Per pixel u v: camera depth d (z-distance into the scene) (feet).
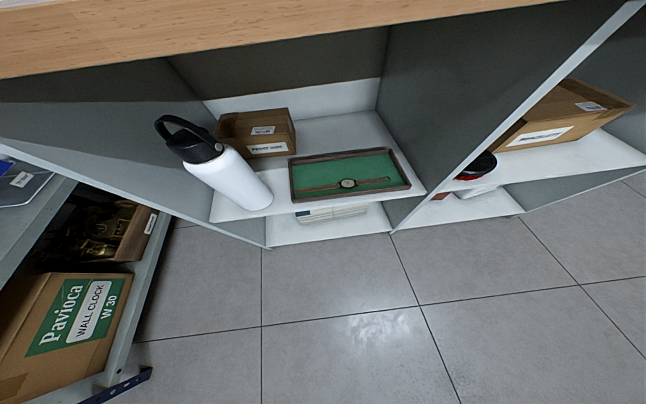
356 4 0.346
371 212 2.790
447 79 1.044
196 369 2.173
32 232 1.578
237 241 3.034
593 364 1.940
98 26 0.332
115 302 2.128
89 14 0.317
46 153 0.697
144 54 0.377
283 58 1.606
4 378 1.364
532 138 1.544
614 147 1.618
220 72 1.648
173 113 1.421
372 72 1.812
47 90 0.742
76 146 0.791
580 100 1.425
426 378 1.981
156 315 2.523
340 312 2.374
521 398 1.849
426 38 1.127
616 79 1.605
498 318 2.213
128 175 0.977
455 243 2.740
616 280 2.332
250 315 2.435
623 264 2.420
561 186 2.149
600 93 1.448
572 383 1.877
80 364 1.741
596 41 0.530
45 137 0.705
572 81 1.567
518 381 1.915
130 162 1.003
